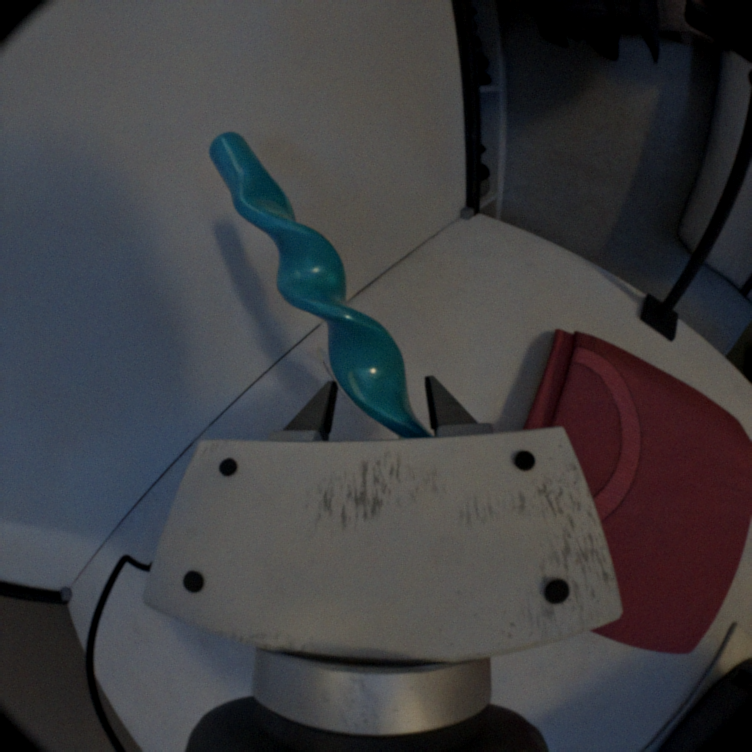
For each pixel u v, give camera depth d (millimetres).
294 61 141
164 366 238
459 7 145
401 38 166
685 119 195
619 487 164
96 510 233
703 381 213
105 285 157
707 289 424
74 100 55
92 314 159
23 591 127
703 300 453
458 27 174
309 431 110
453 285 362
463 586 51
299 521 67
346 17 124
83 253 130
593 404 202
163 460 291
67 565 208
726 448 132
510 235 401
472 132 313
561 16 127
